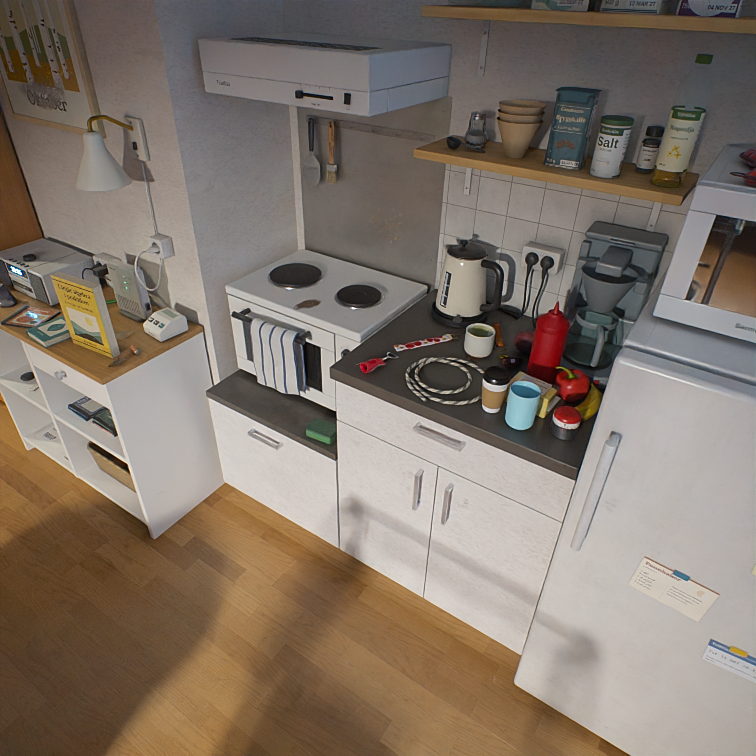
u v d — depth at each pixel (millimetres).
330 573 2035
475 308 1701
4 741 1567
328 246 2123
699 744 1359
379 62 1291
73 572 2017
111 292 2169
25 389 2244
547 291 1709
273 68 1411
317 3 1696
